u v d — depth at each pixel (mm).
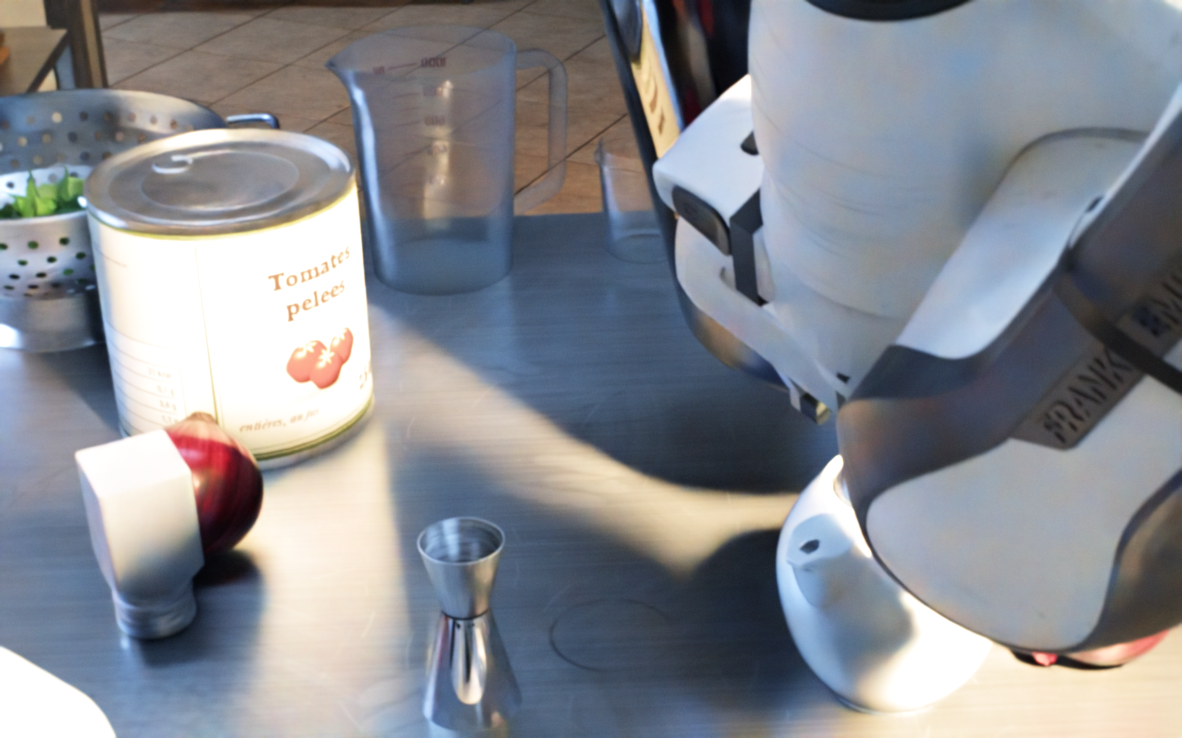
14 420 1156
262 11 5027
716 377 1184
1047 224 472
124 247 1042
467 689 872
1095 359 388
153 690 911
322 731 880
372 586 986
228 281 1037
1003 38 469
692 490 1064
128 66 4640
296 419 1090
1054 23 468
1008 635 477
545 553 1010
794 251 576
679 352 1216
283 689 910
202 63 4647
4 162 1338
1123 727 869
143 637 947
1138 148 474
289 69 4589
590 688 904
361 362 1126
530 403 1159
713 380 1180
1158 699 886
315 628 954
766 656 924
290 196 1067
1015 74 477
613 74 4496
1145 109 471
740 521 1034
